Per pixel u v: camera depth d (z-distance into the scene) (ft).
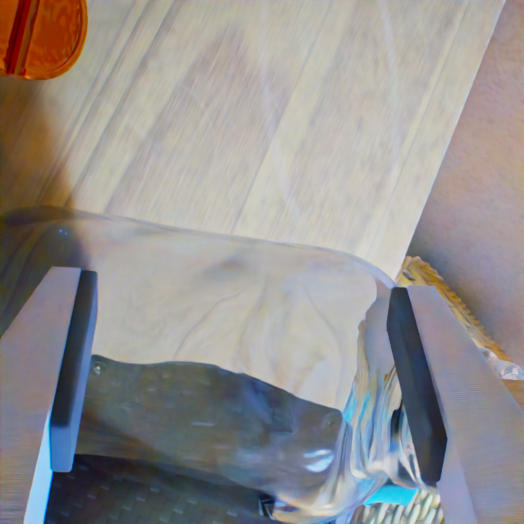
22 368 0.396
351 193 0.919
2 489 0.340
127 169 0.723
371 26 0.901
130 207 0.731
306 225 0.880
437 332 0.449
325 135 0.879
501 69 3.880
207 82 0.767
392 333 0.473
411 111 0.967
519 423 0.400
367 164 0.930
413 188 0.991
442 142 1.015
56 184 0.681
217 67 0.772
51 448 0.382
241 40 0.786
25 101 0.652
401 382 0.448
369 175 0.935
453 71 1.008
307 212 0.878
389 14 0.917
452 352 0.437
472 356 0.436
